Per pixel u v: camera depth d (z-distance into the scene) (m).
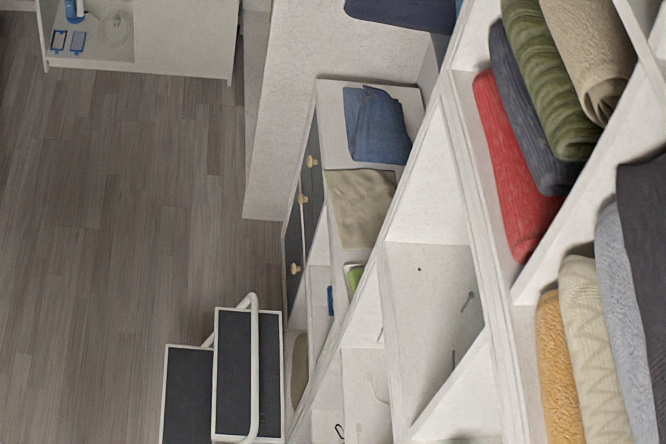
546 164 0.675
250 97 2.817
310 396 1.770
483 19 0.849
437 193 1.105
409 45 1.955
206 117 2.943
